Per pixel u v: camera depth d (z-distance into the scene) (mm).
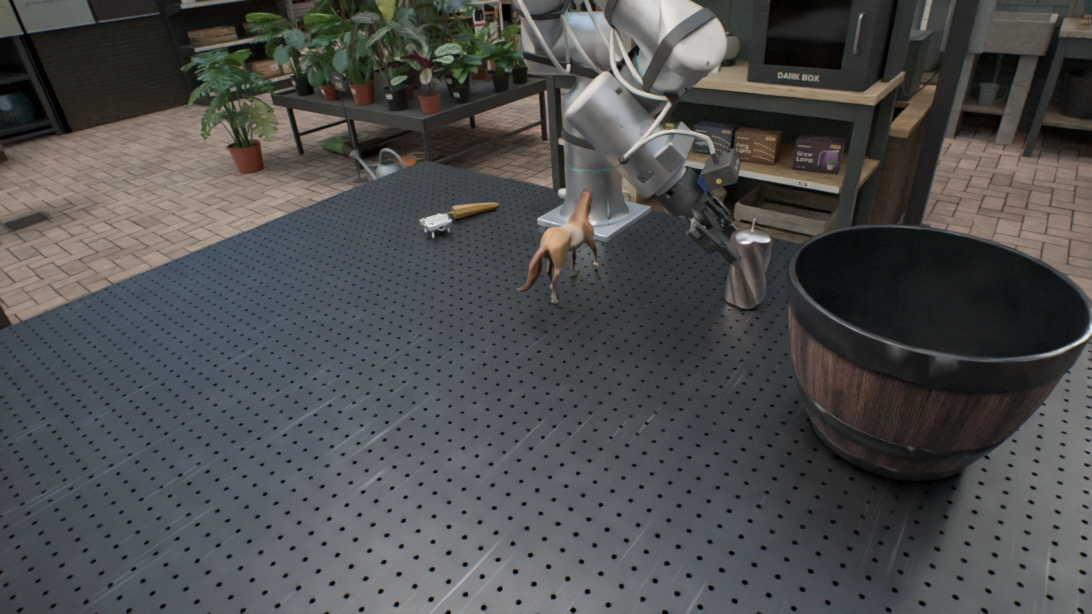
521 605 611
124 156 5235
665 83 901
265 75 7192
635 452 782
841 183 2401
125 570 670
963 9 2573
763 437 790
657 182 960
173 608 627
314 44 4347
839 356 641
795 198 2856
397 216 1501
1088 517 653
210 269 1311
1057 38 4049
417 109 4039
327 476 777
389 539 689
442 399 894
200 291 1227
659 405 856
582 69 1193
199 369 994
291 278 1252
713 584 618
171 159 5050
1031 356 554
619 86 940
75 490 777
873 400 634
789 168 2576
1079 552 618
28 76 5795
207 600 634
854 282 841
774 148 2577
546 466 770
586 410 856
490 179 1688
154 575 663
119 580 659
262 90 4144
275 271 1284
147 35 6433
